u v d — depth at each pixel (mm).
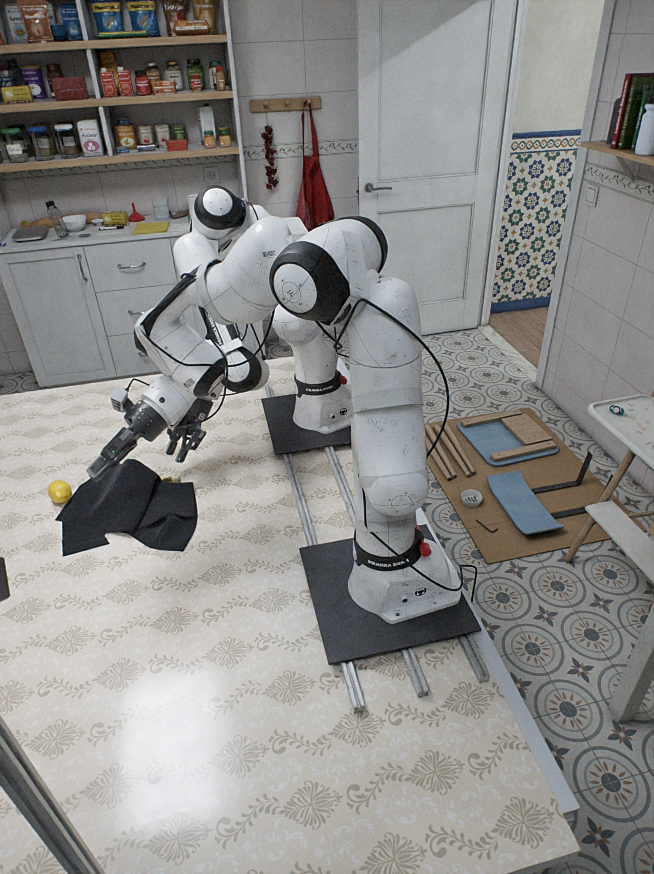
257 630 1133
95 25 2877
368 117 3169
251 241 850
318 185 3513
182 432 1454
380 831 839
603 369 2801
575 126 3689
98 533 1362
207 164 3341
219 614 1167
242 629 1136
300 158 3435
